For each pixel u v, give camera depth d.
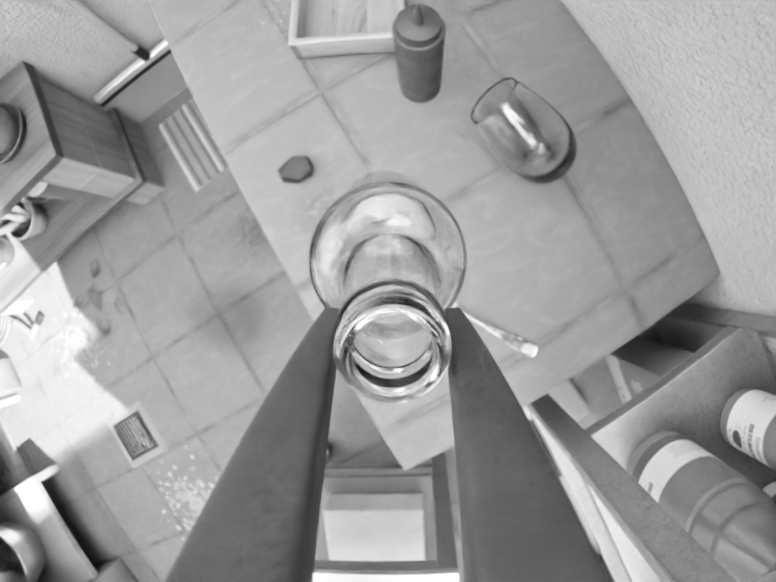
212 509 0.076
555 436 0.596
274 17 0.606
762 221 0.436
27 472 1.541
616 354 0.826
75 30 0.884
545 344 0.599
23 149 0.864
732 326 0.531
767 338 0.521
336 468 1.240
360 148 0.605
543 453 0.087
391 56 0.597
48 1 0.777
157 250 1.461
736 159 0.430
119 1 0.889
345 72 0.602
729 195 0.476
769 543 0.301
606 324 0.591
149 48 1.127
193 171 1.435
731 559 0.316
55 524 1.381
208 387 1.467
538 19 0.579
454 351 0.113
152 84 1.300
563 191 0.589
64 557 1.386
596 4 0.507
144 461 1.500
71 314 1.500
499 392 0.101
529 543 0.070
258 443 0.090
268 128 0.613
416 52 0.440
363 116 0.603
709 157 0.478
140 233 1.464
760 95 0.350
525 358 0.601
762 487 0.522
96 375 1.501
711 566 0.245
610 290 0.589
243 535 0.072
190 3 0.614
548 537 0.070
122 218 1.467
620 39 0.512
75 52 0.946
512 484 0.081
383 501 1.165
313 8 0.589
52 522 1.381
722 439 0.525
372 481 1.215
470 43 0.588
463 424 0.094
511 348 0.602
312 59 0.604
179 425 1.482
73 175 1.010
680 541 0.281
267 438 0.091
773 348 0.515
